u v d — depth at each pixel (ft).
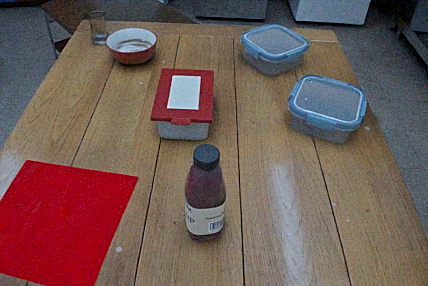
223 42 3.788
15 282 1.827
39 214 2.151
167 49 3.646
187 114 2.511
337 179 2.437
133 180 2.372
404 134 6.557
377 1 11.231
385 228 2.156
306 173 2.468
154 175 2.441
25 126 2.732
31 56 8.166
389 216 2.222
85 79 3.213
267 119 2.881
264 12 9.453
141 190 2.316
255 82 3.261
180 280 1.888
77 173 2.401
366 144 2.701
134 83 3.190
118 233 2.082
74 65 3.377
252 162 2.528
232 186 2.363
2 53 8.274
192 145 2.635
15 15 9.837
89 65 3.384
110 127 2.753
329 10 9.344
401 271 1.943
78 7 6.778
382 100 7.309
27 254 1.953
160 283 1.873
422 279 1.901
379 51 8.830
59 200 2.235
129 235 2.075
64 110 2.886
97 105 2.945
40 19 9.603
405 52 8.884
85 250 1.992
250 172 2.458
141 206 2.225
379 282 1.898
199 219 1.866
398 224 2.178
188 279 1.894
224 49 3.681
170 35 3.865
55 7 6.783
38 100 2.973
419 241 2.086
